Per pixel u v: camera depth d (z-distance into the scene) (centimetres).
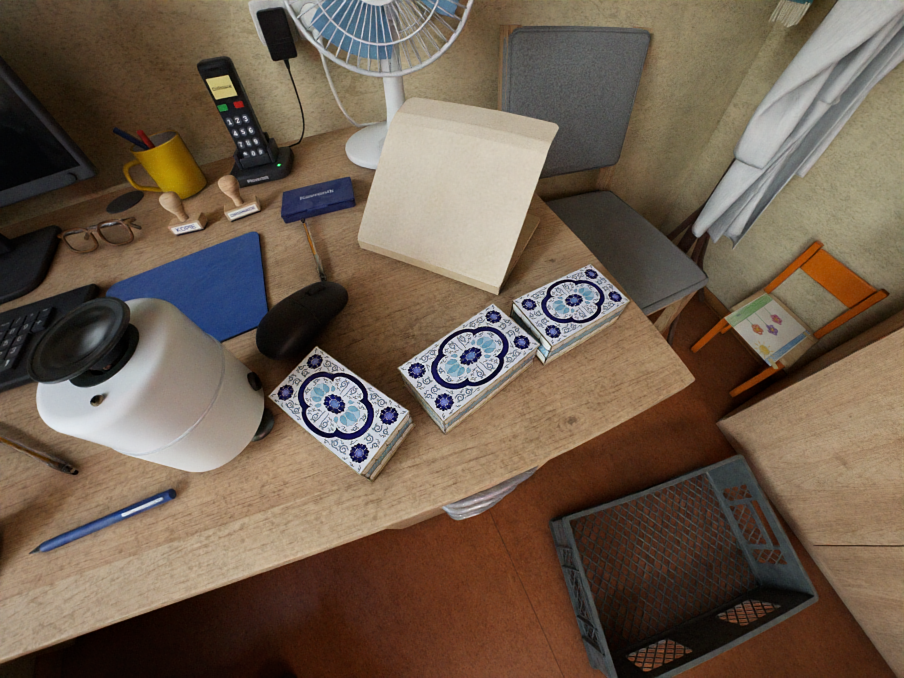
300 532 22.6
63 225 44.9
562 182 102.2
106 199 49.0
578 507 90.4
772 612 62.5
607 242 82.6
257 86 51.1
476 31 57.5
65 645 61.5
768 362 86.2
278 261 38.7
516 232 32.9
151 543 21.3
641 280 74.5
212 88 38.2
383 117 65.6
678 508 89.4
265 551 21.7
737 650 68.5
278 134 59.4
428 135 33.5
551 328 29.2
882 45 43.6
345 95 58.8
